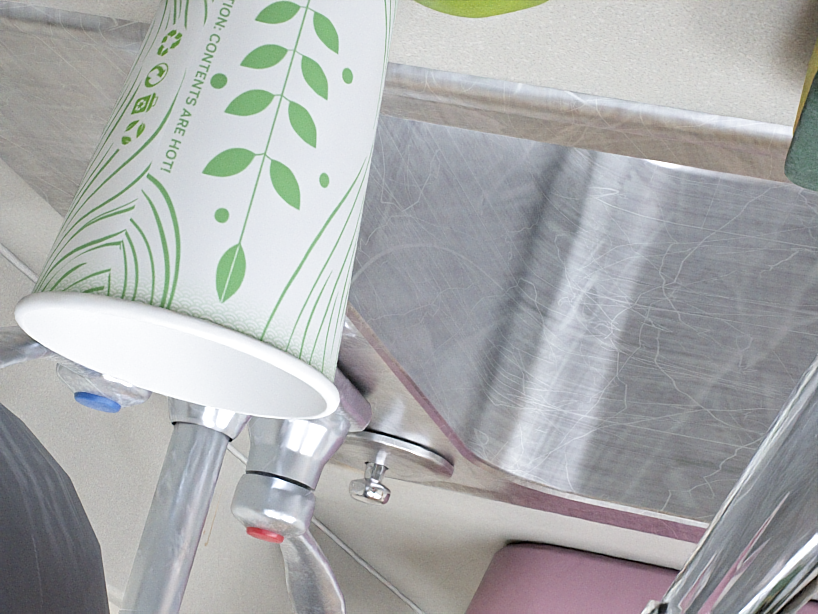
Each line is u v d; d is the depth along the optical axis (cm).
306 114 56.9
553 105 65.5
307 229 56.4
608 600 126.9
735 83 61.5
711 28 58.6
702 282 116.8
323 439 103.7
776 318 115.4
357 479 115.1
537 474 115.7
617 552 127.1
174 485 93.4
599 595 127.2
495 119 68.0
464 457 113.2
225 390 61.6
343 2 58.0
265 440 103.6
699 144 65.6
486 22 62.0
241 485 103.6
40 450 7.4
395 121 92.5
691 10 57.9
